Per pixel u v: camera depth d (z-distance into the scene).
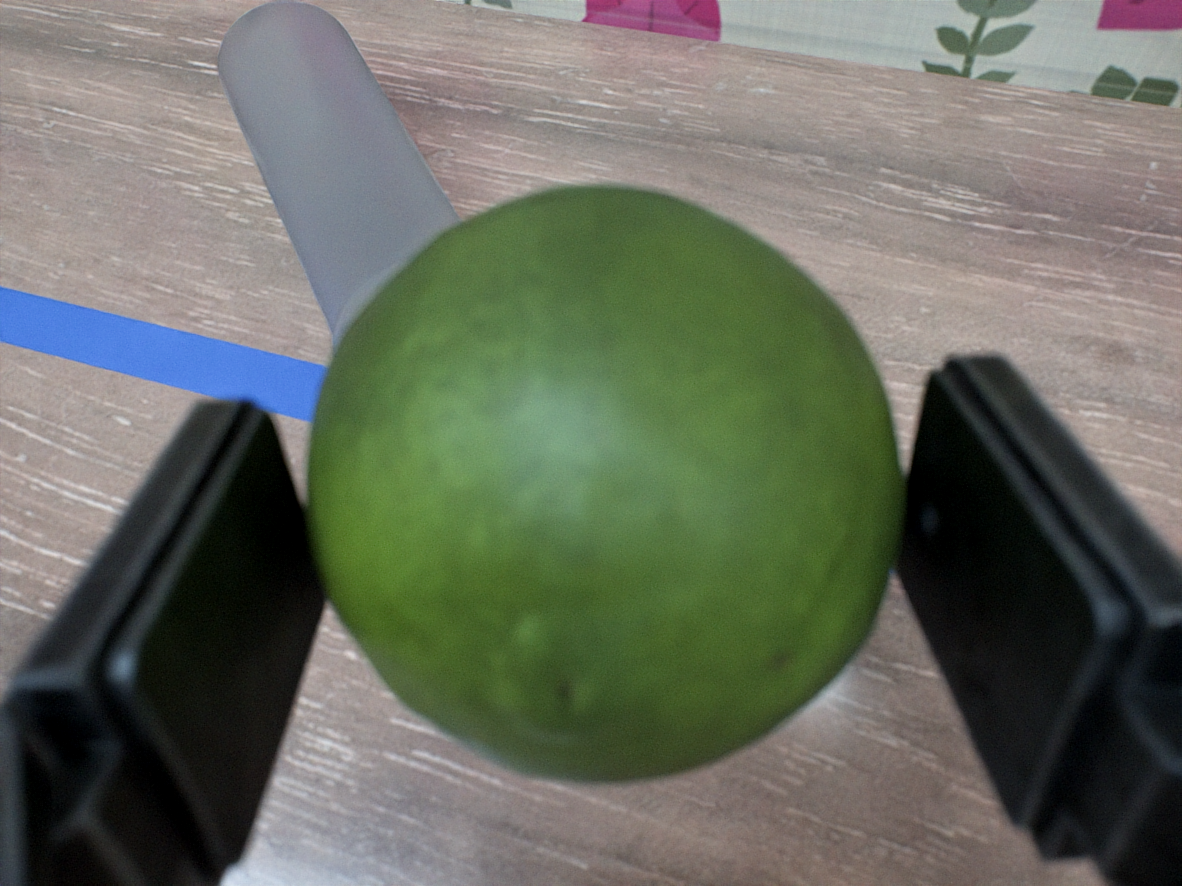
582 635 0.073
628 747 0.082
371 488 0.079
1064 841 0.075
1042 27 0.301
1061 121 0.311
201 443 0.083
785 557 0.074
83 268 0.303
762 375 0.076
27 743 0.065
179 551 0.072
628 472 0.071
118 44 0.365
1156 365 0.258
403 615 0.079
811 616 0.077
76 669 0.061
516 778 0.210
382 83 0.343
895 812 0.202
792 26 0.329
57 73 0.358
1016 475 0.074
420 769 0.213
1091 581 0.064
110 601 0.066
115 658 0.063
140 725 0.065
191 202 0.316
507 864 0.201
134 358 0.281
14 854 0.052
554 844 0.202
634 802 0.206
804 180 0.304
